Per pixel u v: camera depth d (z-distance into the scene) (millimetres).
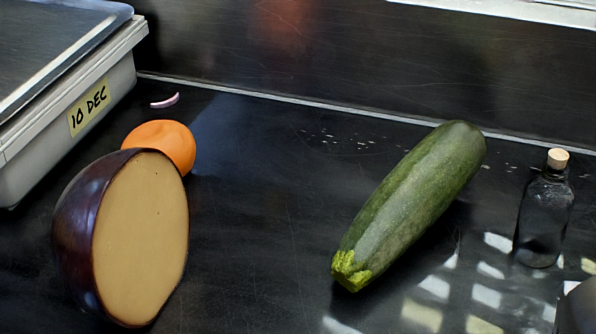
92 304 474
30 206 645
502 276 566
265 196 653
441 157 591
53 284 565
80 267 462
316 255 590
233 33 764
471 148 606
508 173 675
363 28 710
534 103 692
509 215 626
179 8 769
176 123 664
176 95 788
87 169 494
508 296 548
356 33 716
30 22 739
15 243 605
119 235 487
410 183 572
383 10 692
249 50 770
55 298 553
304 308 543
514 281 561
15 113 626
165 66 820
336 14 711
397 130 736
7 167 612
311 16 722
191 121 756
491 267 574
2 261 586
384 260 546
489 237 603
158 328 528
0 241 607
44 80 637
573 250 587
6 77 643
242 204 644
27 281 568
